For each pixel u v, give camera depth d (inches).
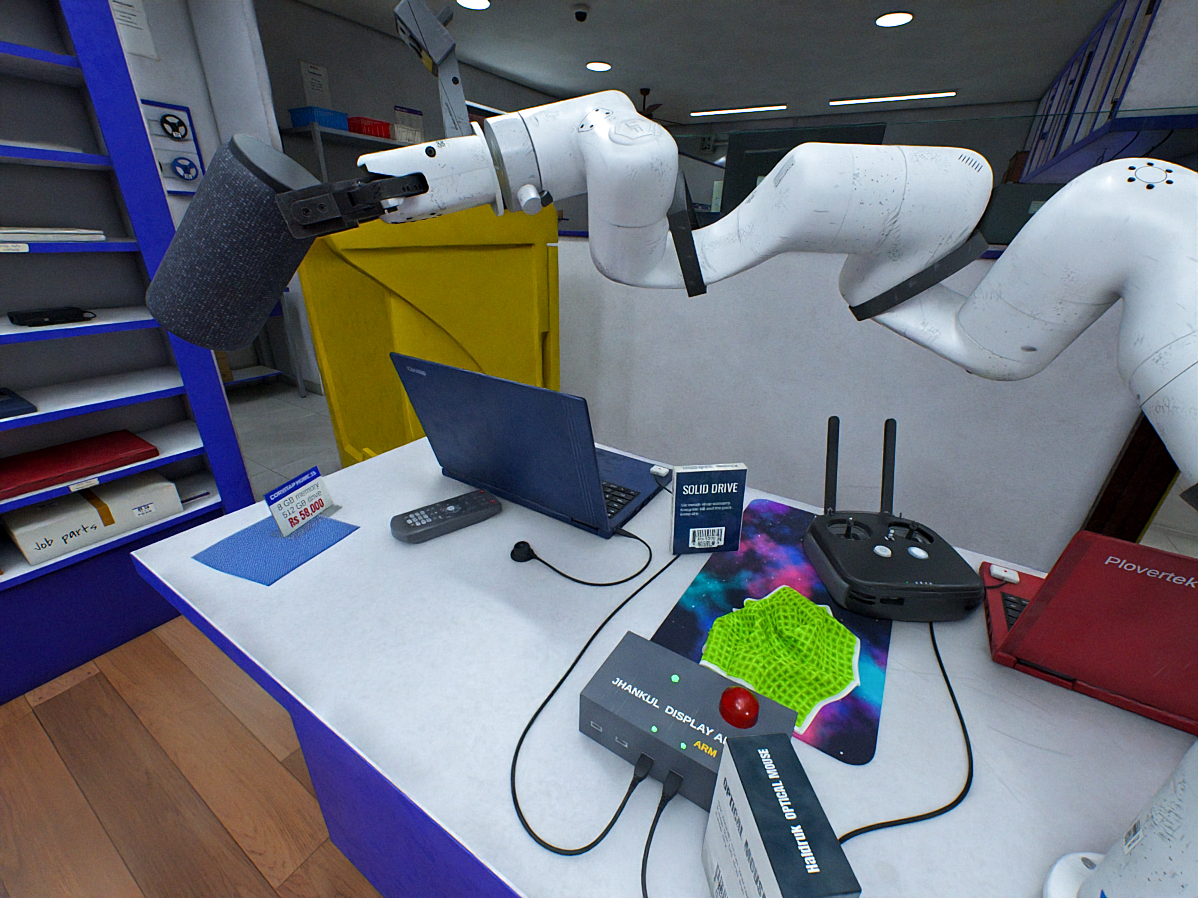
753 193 17.99
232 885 38.62
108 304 59.06
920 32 140.11
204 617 22.52
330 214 14.80
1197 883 10.58
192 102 121.97
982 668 21.42
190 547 27.12
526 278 60.90
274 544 27.60
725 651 20.83
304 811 43.59
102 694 53.33
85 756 47.26
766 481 78.71
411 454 38.78
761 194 17.30
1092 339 53.20
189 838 41.40
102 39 45.65
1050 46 146.47
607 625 22.93
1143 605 17.18
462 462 33.06
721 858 12.85
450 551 27.62
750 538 29.61
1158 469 52.71
